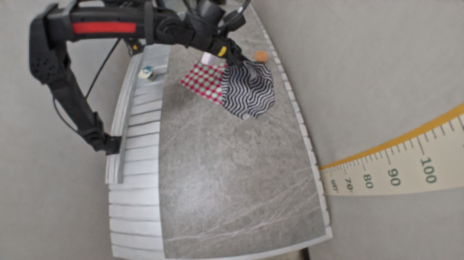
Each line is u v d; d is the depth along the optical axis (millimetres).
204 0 232
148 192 403
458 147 105
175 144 462
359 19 273
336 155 511
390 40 212
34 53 90
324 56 473
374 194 325
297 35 615
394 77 231
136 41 564
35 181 257
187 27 259
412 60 176
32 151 266
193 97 531
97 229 501
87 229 441
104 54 737
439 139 144
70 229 350
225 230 364
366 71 310
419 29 137
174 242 347
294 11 570
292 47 696
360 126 373
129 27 188
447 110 123
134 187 407
